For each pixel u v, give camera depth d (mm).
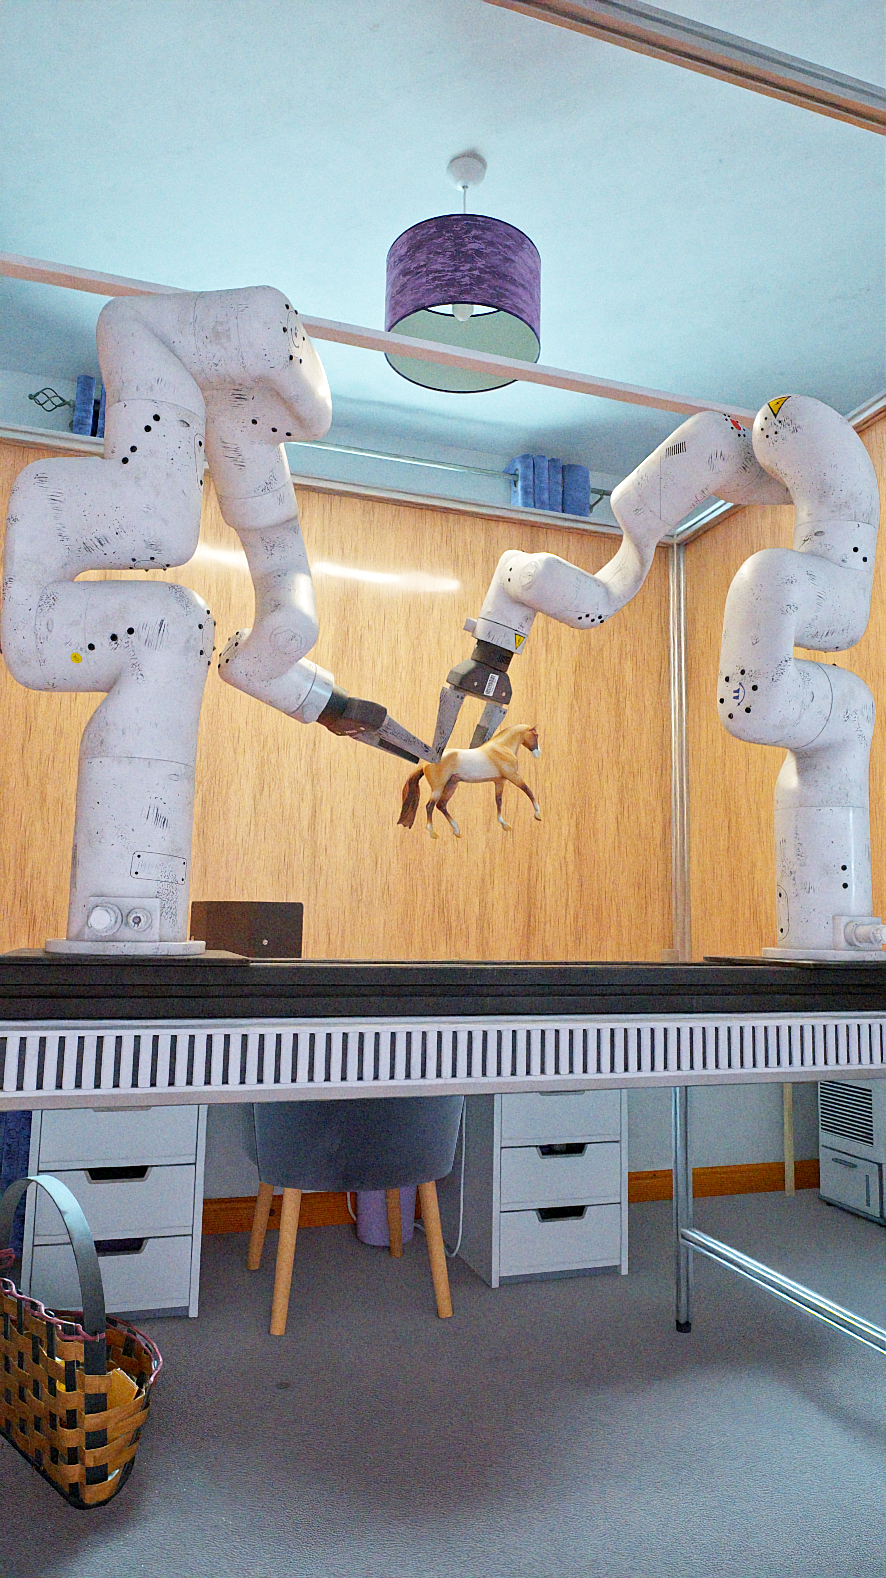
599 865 2194
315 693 1233
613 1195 2437
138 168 2034
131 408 817
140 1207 2098
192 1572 1281
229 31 1712
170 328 876
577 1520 1413
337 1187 2080
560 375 1682
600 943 2172
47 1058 672
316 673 1239
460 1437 1639
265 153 1989
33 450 1913
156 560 836
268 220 2182
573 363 2719
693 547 2301
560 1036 794
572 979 848
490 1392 1800
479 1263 2394
